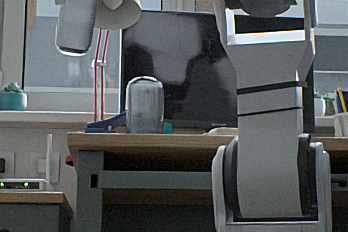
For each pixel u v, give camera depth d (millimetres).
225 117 2265
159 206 2323
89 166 1775
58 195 1908
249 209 1456
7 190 1960
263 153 1440
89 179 1770
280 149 1436
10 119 2312
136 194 1947
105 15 2089
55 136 2407
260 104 1465
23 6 2591
